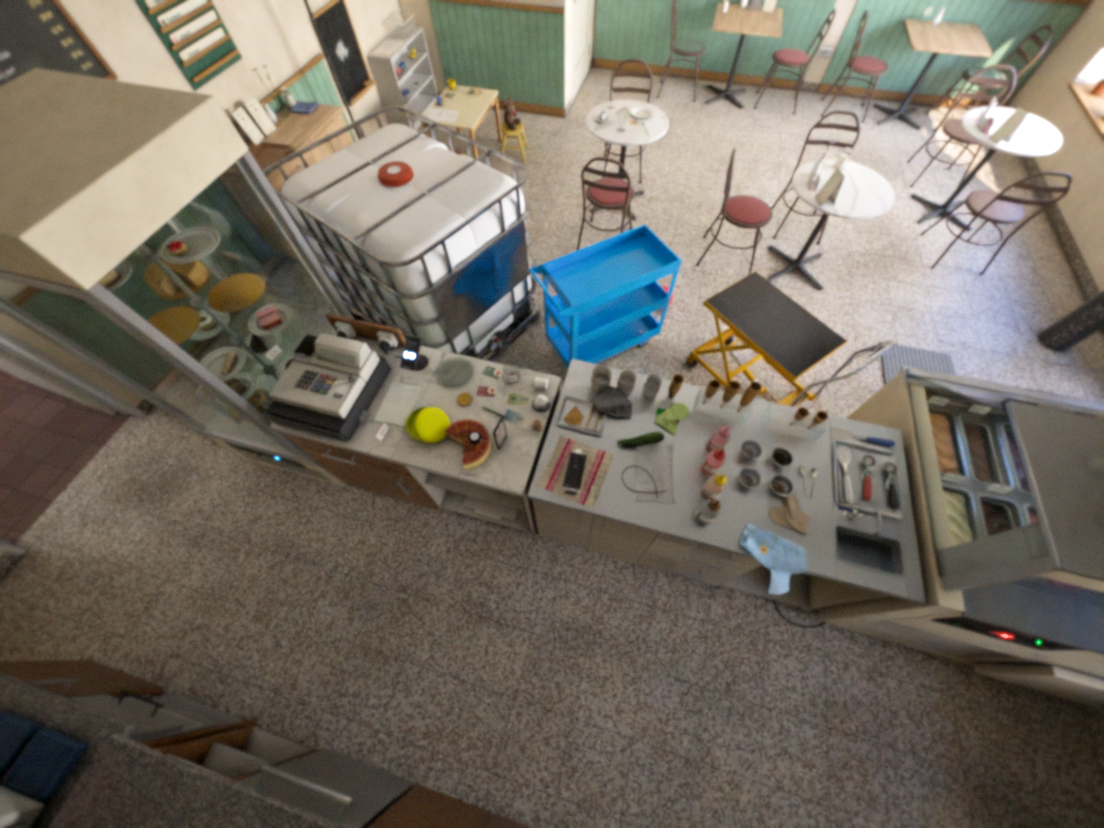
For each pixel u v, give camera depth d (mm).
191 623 2340
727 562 1877
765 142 4668
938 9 4382
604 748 2051
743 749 2045
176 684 2199
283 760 1774
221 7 2888
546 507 1918
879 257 3742
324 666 2231
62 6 2179
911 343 3263
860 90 5069
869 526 1682
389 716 2122
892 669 2204
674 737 2070
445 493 2566
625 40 5269
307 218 2429
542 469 1813
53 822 1270
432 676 2204
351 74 4066
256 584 2436
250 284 1931
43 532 2598
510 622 2326
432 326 2510
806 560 1616
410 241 2176
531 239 2777
